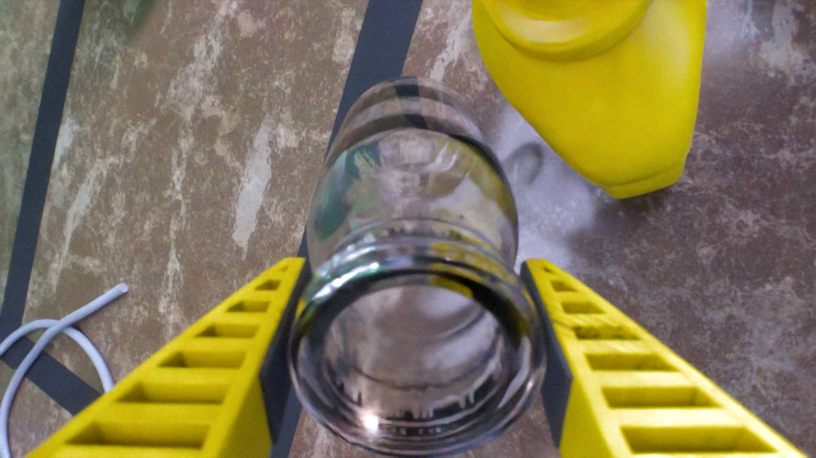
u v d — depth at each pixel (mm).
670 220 256
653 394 78
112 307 445
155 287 421
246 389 77
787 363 235
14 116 511
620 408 72
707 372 249
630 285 264
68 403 474
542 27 115
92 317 458
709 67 248
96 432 72
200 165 398
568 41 113
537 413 285
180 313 408
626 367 85
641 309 262
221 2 387
